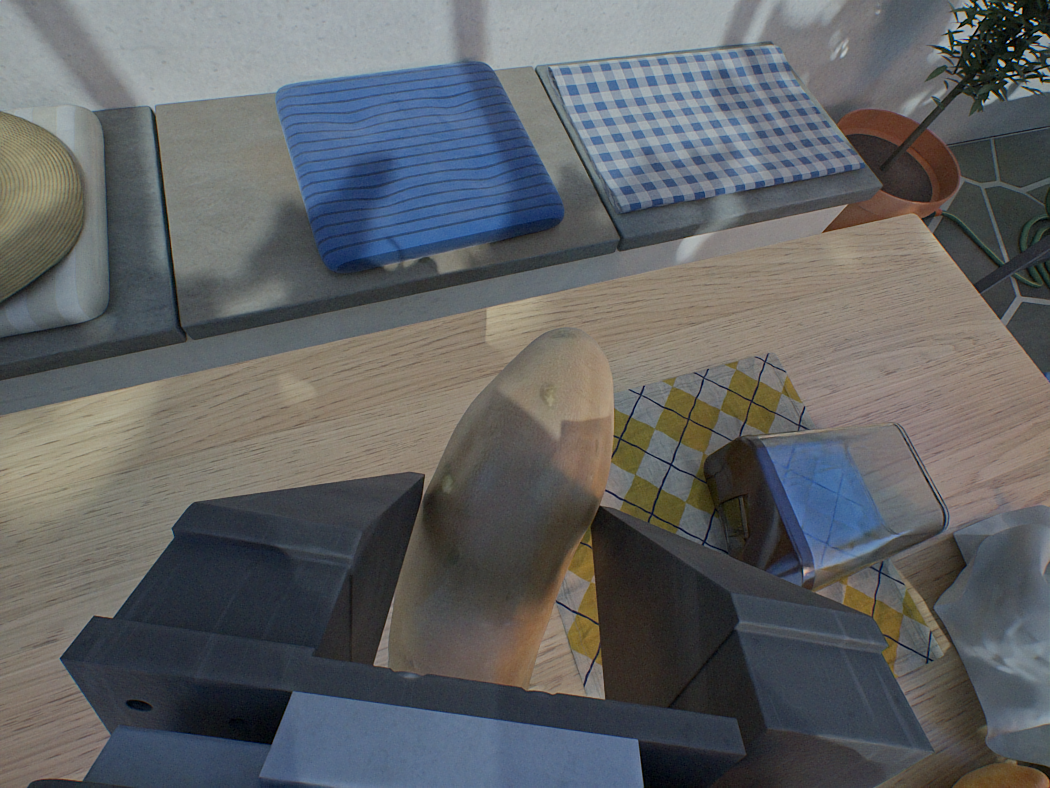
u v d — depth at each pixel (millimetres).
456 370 397
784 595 87
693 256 1051
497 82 927
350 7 830
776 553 308
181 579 67
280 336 828
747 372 429
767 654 76
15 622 296
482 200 808
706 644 85
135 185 787
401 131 847
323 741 53
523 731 58
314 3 809
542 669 321
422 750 54
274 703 58
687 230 917
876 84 1426
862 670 77
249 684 56
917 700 342
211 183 807
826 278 485
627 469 381
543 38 986
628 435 392
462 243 791
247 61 850
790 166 969
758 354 439
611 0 964
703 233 945
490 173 845
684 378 419
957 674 352
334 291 757
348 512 87
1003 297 1568
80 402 351
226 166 825
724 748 61
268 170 832
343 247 737
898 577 374
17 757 272
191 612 64
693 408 409
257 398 368
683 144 971
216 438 352
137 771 52
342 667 59
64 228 684
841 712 71
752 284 470
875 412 431
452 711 58
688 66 1054
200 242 761
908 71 1423
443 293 873
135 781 52
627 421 397
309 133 817
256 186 816
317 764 51
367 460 360
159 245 750
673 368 423
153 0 739
